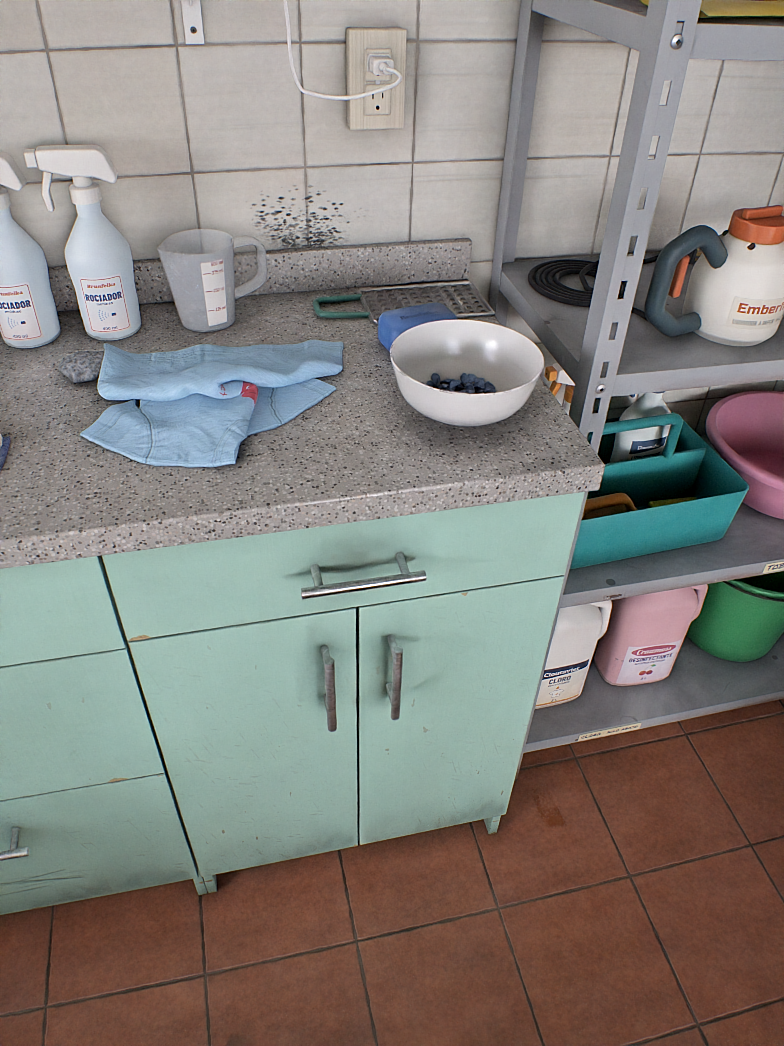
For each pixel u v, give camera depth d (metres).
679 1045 1.158
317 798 1.165
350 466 0.805
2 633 0.810
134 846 1.138
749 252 0.927
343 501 0.768
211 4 0.887
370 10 0.928
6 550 0.712
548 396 0.921
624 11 0.738
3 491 0.760
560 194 1.138
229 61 0.930
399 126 0.996
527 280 1.130
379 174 1.060
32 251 0.922
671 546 1.245
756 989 1.221
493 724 1.143
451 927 1.291
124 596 0.816
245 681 0.950
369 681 1.006
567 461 0.822
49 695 0.887
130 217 1.021
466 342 0.923
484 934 1.283
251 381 0.877
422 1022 1.179
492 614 0.975
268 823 1.180
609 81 1.047
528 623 1.005
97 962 1.230
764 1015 1.191
